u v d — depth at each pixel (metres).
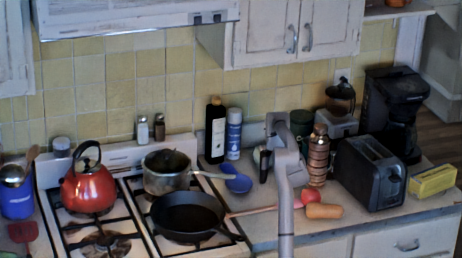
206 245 2.879
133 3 2.520
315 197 3.020
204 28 3.010
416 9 3.188
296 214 3.025
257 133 3.401
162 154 3.053
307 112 3.372
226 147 3.323
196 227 2.901
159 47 3.095
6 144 3.057
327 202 3.099
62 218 2.976
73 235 2.893
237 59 2.855
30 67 2.630
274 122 2.677
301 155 2.885
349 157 3.098
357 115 3.537
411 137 3.232
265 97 3.356
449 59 5.519
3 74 2.588
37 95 3.011
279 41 2.879
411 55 3.492
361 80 3.483
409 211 3.070
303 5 2.847
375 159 3.067
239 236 2.779
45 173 3.085
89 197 2.931
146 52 3.083
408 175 3.283
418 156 3.333
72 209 2.955
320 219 3.004
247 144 3.409
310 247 2.992
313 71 3.379
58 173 3.104
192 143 3.249
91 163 2.979
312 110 3.467
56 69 2.990
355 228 2.995
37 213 2.960
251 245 2.874
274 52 2.893
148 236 2.891
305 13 2.864
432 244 3.209
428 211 3.086
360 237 3.056
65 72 3.008
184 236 2.806
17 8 2.507
